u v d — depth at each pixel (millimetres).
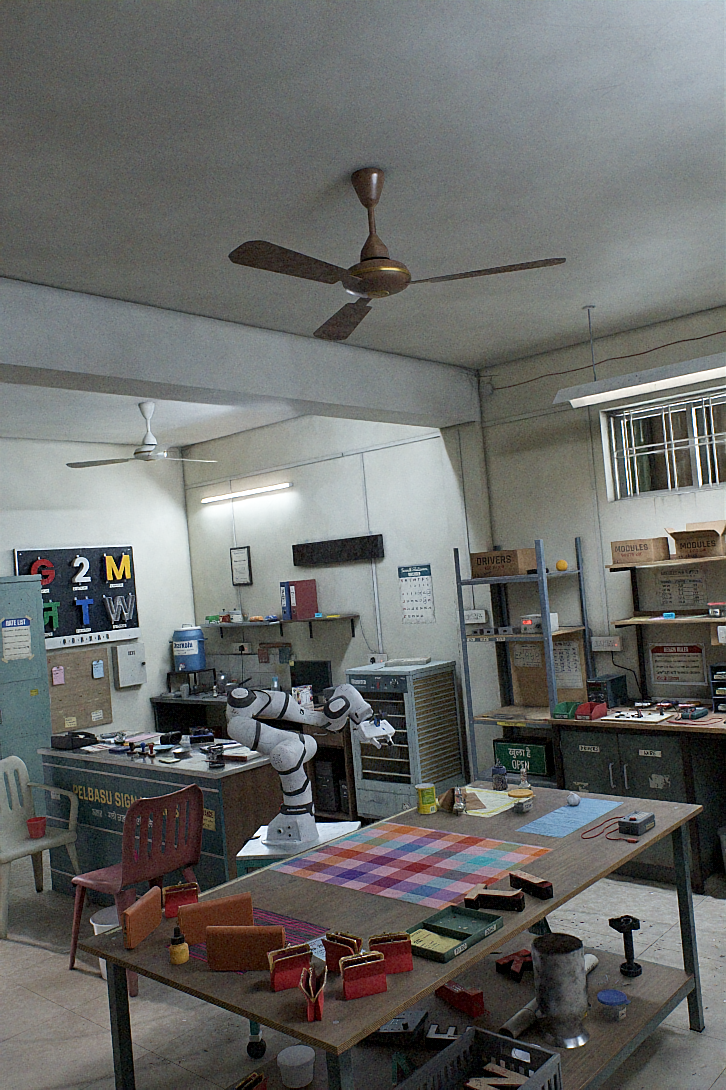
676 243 3828
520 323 4907
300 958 2095
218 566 7901
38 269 3490
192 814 4228
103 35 2067
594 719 4850
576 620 5574
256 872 2943
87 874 4250
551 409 5619
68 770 5235
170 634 7945
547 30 2198
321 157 2761
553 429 5630
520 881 2575
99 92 2299
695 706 4901
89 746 5330
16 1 1924
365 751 6173
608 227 3569
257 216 3165
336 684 6988
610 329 5212
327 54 2219
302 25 2094
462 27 2155
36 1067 3367
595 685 5181
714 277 4366
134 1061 3349
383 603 6631
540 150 2843
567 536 5594
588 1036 2850
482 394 5975
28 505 7047
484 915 2376
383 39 2176
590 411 5456
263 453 7449
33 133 2473
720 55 2378
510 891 2470
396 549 6527
